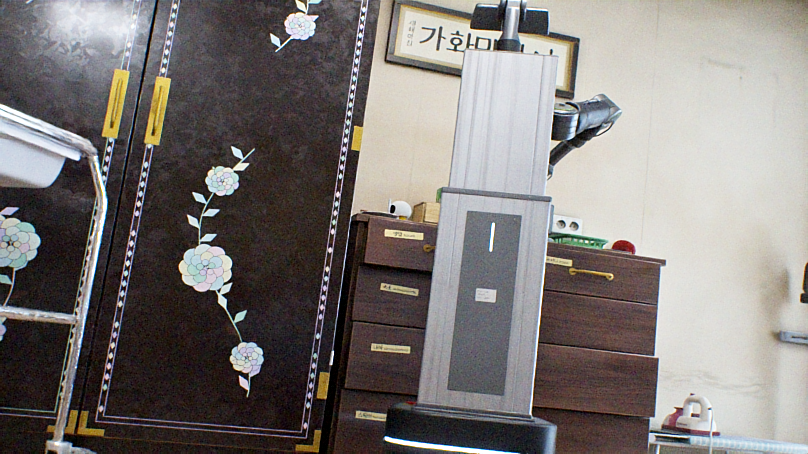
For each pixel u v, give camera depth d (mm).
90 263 1808
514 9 2414
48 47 2262
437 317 2083
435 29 3250
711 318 3423
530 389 2040
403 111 3183
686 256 3431
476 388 2045
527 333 2065
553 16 3417
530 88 2195
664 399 3314
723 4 3656
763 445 3030
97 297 2208
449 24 3269
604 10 3487
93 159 1829
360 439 2483
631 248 2959
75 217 2221
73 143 1754
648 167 3440
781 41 3714
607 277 2776
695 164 3504
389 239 2534
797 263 3574
